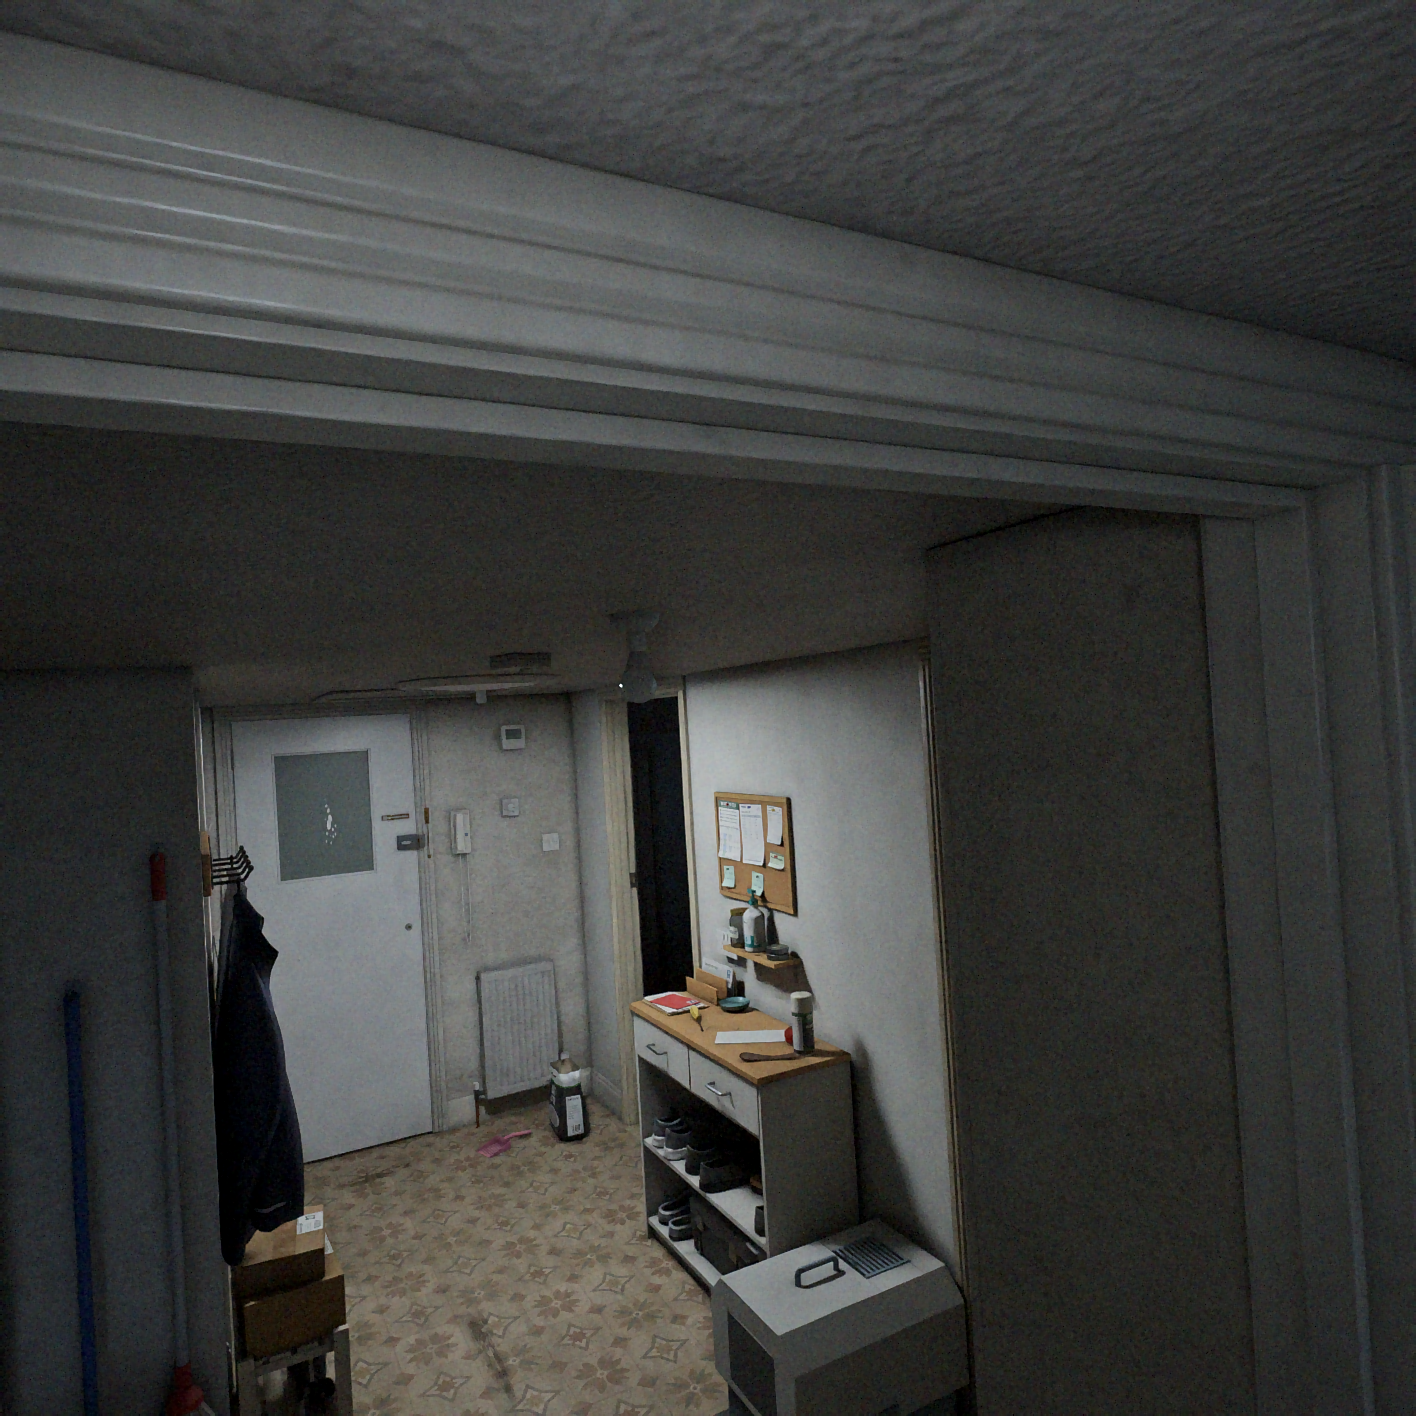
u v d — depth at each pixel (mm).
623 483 725
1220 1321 819
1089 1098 931
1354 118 311
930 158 319
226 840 4148
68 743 1961
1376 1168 562
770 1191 2721
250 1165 2154
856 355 369
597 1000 4778
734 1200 3004
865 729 2766
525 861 4782
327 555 937
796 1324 2306
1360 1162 570
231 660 2001
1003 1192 1039
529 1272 3310
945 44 265
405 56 257
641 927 6503
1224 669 631
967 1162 1087
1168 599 832
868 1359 2313
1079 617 916
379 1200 3890
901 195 341
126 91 250
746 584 1313
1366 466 551
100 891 1976
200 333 271
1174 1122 850
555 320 311
